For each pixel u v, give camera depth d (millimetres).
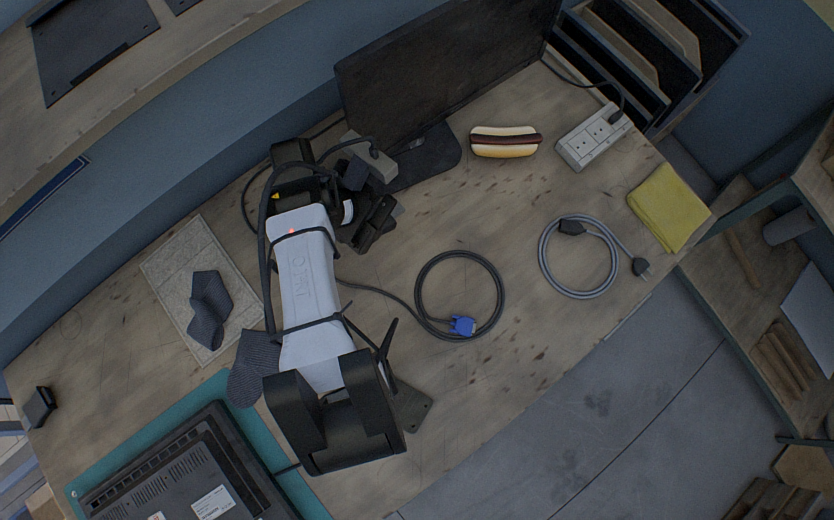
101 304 791
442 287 801
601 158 879
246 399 735
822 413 1263
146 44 314
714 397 1467
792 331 1367
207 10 322
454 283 803
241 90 690
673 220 827
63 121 293
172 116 629
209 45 313
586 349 764
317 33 697
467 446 717
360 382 325
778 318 1384
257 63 665
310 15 653
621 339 1547
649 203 834
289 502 676
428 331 774
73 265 710
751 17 1144
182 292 797
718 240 1480
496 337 773
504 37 692
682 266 1451
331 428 356
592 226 834
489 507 1378
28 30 332
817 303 1383
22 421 696
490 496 1390
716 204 1524
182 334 773
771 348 1347
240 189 862
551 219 839
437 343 771
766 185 1491
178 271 810
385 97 623
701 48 1205
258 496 652
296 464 702
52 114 296
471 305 791
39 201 546
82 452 700
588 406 1477
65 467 689
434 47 593
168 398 739
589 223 836
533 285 801
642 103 1072
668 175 847
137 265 816
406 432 726
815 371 1315
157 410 731
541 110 913
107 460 696
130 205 712
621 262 812
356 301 794
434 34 567
